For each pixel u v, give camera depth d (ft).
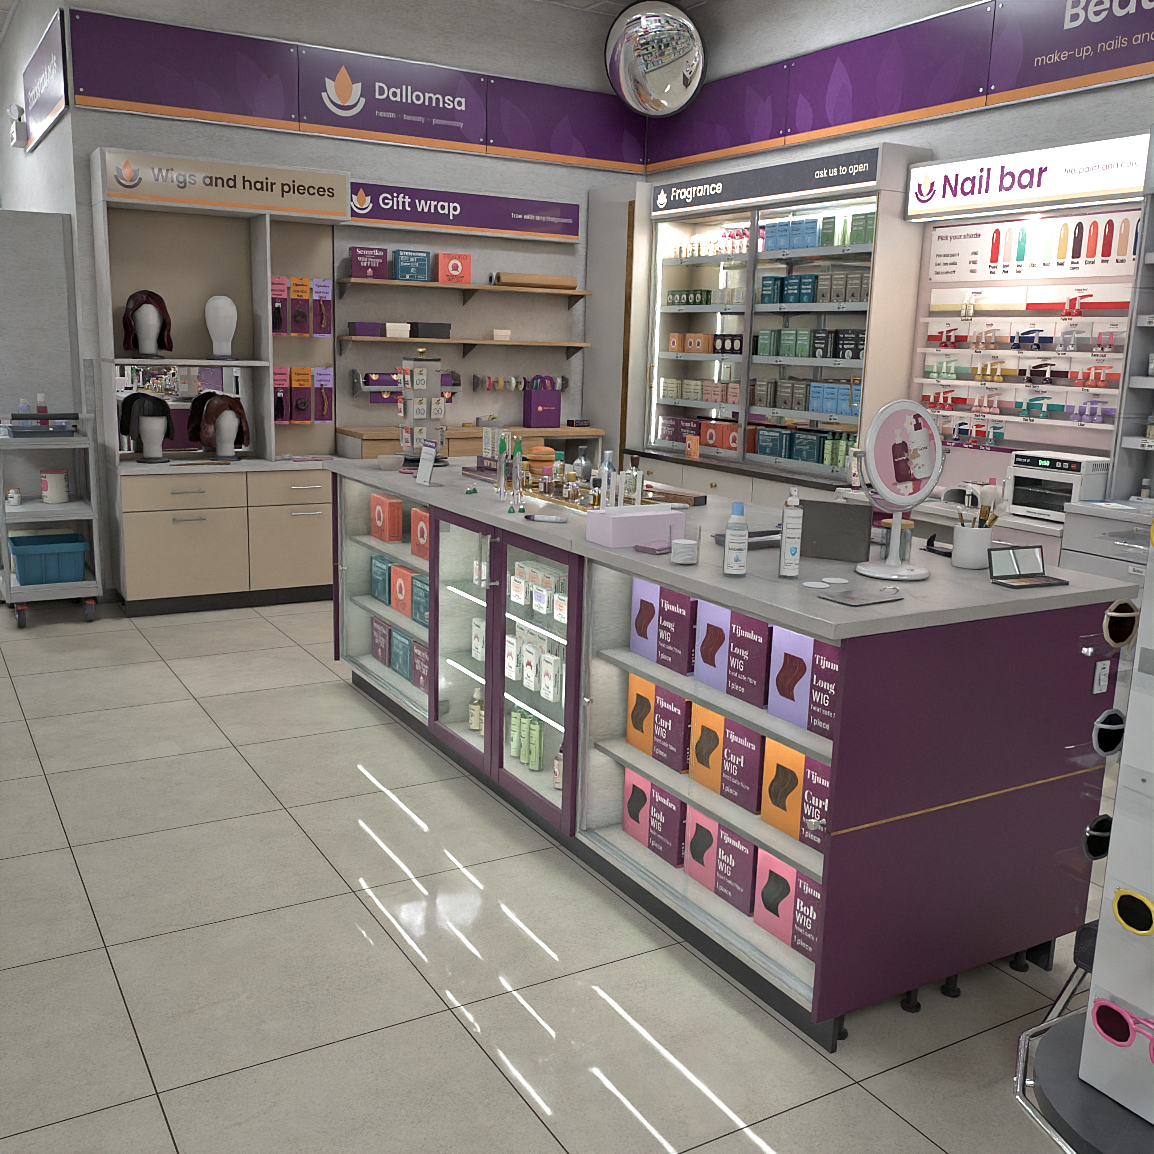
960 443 16.597
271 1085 7.186
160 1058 7.419
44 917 9.142
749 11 20.257
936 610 7.265
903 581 8.137
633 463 11.096
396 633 14.611
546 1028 7.868
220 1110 6.941
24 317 18.670
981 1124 7.021
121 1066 7.327
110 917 9.173
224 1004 8.035
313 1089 7.160
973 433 16.477
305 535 19.683
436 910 9.442
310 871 10.060
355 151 20.310
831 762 7.116
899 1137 6.883
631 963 8.724
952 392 16.884
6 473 18.973
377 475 13.380
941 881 7.807
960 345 16.697
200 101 18.821
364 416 21.198
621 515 9.176
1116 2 14.276
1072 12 14.804
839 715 7.021
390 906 9.485
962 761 7.676
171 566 18.646
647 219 21.507
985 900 8.096
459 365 21.960
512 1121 6.921
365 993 8.221
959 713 7.566
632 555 8.821
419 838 10.787
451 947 8.876
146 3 18.208
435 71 20.695
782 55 19.620
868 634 6.990
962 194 15.940
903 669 7.212
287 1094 7.105
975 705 7.633
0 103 27.154
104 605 19.456
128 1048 7.512
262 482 19.134
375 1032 7.764
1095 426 14.710
